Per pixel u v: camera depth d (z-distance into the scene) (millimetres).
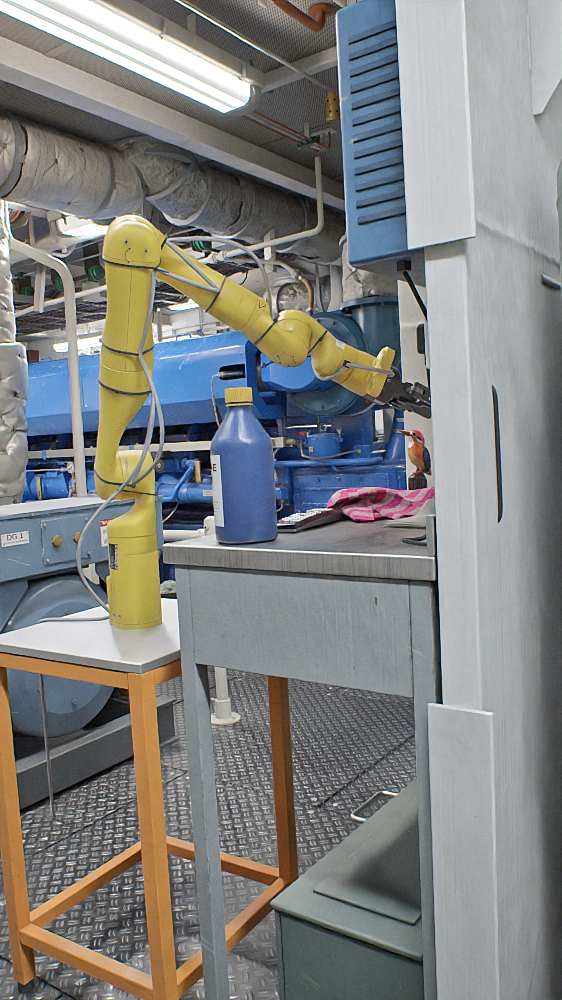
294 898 1204
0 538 2180
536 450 1083
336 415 3917
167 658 1279
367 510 1377
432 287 906
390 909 1151
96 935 1655
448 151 870
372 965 1103
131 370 1333
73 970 1543
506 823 991
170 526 4531
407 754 2521
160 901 1258
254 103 2414
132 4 1968
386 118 941
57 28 1886
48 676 2342
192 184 3394
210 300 1325
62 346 7722
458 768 933
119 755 2529
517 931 1029
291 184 3543
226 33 2378
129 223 1229
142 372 1347
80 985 1497
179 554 1178
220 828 2101
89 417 4329
